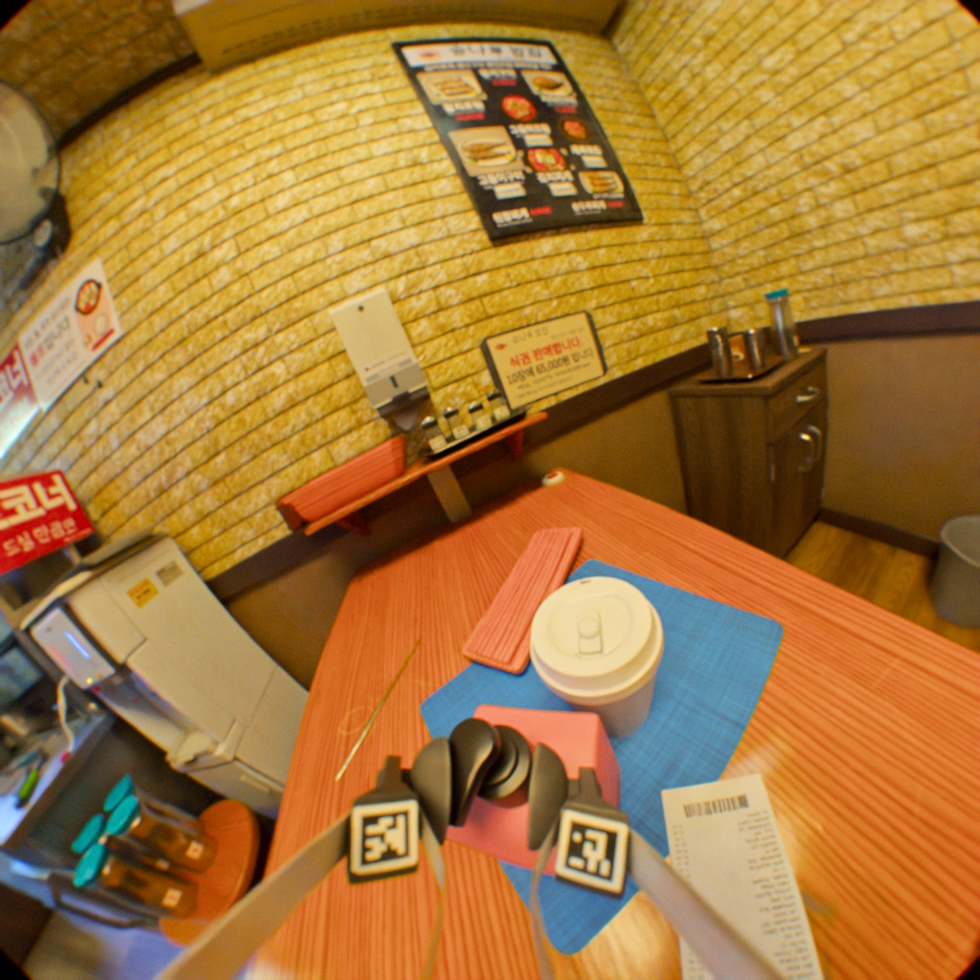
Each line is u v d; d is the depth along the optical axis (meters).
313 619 0.789
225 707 0.487
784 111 0.309
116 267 0.362
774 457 0.629
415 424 0.742
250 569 0.679
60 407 0.386
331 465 0.704
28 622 0.205
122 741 0.320
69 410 0.403
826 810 0.070
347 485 0.560
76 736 0.240
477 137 0.540
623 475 0.966
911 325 0.351
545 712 0.134
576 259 0.730
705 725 0.162
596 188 0.666
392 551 0.763
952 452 0.347
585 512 0.551
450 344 0.710
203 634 0.544
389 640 0.424
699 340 0.926
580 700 0.140
